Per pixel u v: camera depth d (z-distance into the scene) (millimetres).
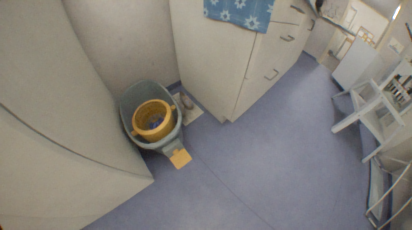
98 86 376
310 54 1806
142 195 458
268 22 226
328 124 798
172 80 878
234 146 675
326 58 2170
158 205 441
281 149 664
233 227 396
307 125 785
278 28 302
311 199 442
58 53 121
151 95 703
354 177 455
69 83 161
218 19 324
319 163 584
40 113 58
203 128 739
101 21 291
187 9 398
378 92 330
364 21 1155
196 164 599
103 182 184
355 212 273
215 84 577
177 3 412
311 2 296
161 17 492
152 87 654
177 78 903
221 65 464
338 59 2591
